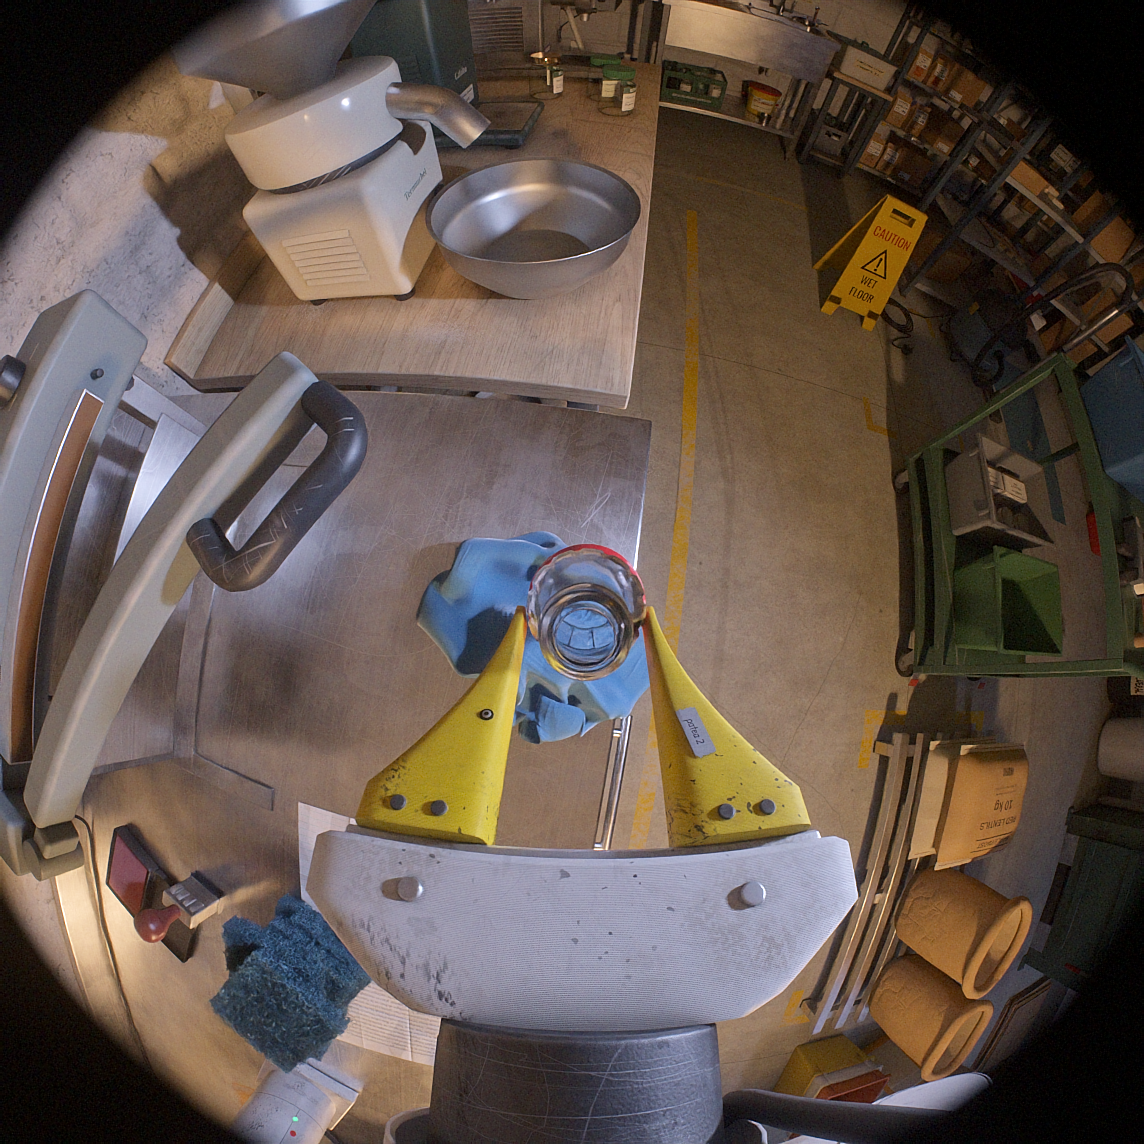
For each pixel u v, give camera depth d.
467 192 0.386
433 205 0.353
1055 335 1.346
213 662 0.307
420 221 0.370
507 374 0.411
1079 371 0.538
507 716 0.129
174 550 0.116
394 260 0.360
